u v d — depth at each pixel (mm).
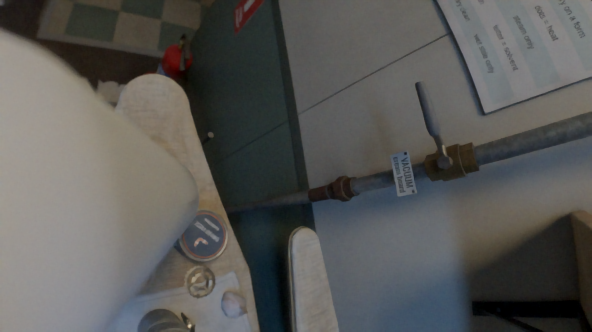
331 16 539
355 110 489
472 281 300
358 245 473
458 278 318
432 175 309
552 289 213
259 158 757
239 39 904
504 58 270
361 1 471
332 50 537
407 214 397
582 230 159
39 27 932
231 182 902
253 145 787
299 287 411
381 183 375
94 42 1146
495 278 274
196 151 528
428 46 366
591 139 191
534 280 232
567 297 196
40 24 936
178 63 1057
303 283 417
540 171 241
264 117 743
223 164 960
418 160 386
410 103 397
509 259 263
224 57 1006
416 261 377
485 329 271
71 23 1060
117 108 432
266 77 743
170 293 410
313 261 445
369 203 459
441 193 353
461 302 308
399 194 336
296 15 640
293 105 636
